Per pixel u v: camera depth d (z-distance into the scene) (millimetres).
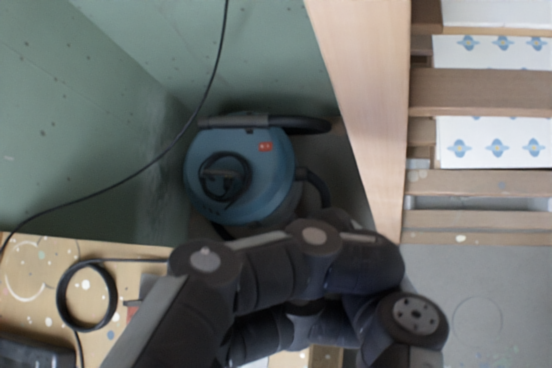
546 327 1334
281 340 170
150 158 1421
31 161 918
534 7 332
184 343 116
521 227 919
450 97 352
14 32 843
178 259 143
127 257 738
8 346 688
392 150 327
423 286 1464
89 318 730
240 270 144
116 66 1221
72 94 1045
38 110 933
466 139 650
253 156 1286
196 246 150
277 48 1205
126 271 733
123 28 1134
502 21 336
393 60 199
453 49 685
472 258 1446
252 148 1293
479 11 342
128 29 1138
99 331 720
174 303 126
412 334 146
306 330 177
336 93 240
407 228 1520
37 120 932
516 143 631
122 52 1245
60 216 1014
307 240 162
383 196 485
